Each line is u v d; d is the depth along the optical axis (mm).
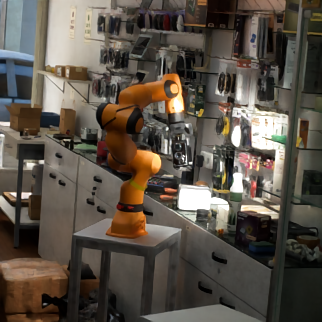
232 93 5022
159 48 6030
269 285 3814
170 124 4599
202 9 5226
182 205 4825
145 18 6157
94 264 6171
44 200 7483
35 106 8534
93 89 7226
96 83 7154
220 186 5135
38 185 8334
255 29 4617
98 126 7778
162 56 6016
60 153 7046
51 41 9404
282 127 4605
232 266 4150
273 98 4544
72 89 8584
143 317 3390
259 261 3896
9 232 8458
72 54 8626
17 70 12985
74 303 4400
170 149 5806
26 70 13031
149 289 4285
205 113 5618
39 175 8321
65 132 8266
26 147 7795
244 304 4025
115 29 6724
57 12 9206
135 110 4171
